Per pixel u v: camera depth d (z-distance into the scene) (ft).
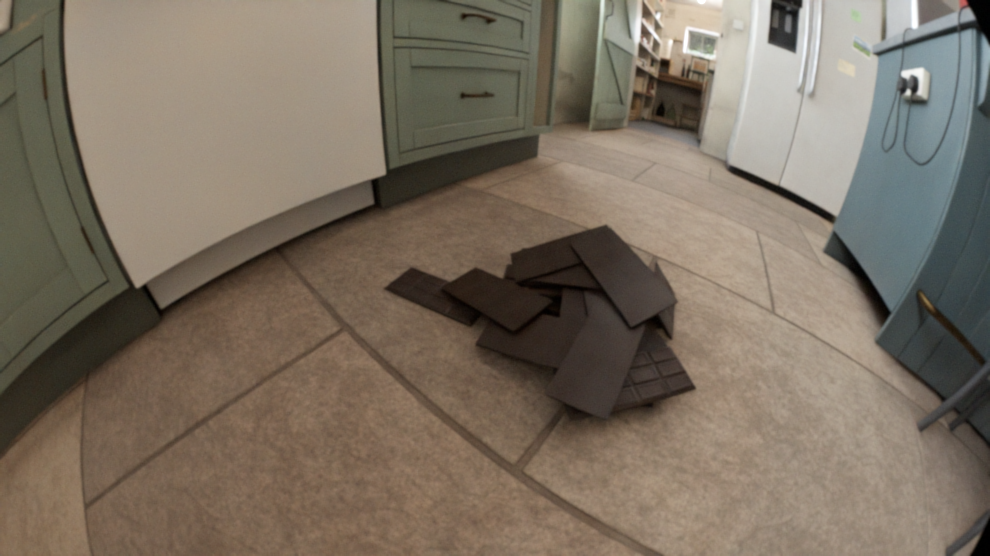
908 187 0.771
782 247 2.392
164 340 1.185
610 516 0.751
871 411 0.745
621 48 6.130
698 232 2.444
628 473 0.868
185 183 1.096
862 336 1.243
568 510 0.791
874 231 1.332
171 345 1.168
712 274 1.882
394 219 2.367
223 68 0.979
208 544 0.504
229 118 1.151
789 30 2.688
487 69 2.478
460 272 1.804
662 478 0.833
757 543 0.530
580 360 1.077
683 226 2.519
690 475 0.821
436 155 2.500
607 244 1.431
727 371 1.190
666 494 0.782
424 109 2.202
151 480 0.585
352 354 1.280
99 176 0.645
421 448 0.959
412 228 2.243
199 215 1.233
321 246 2.028
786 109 3.526
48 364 0.518
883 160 1.130
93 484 0.396
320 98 1.525
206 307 1.448
